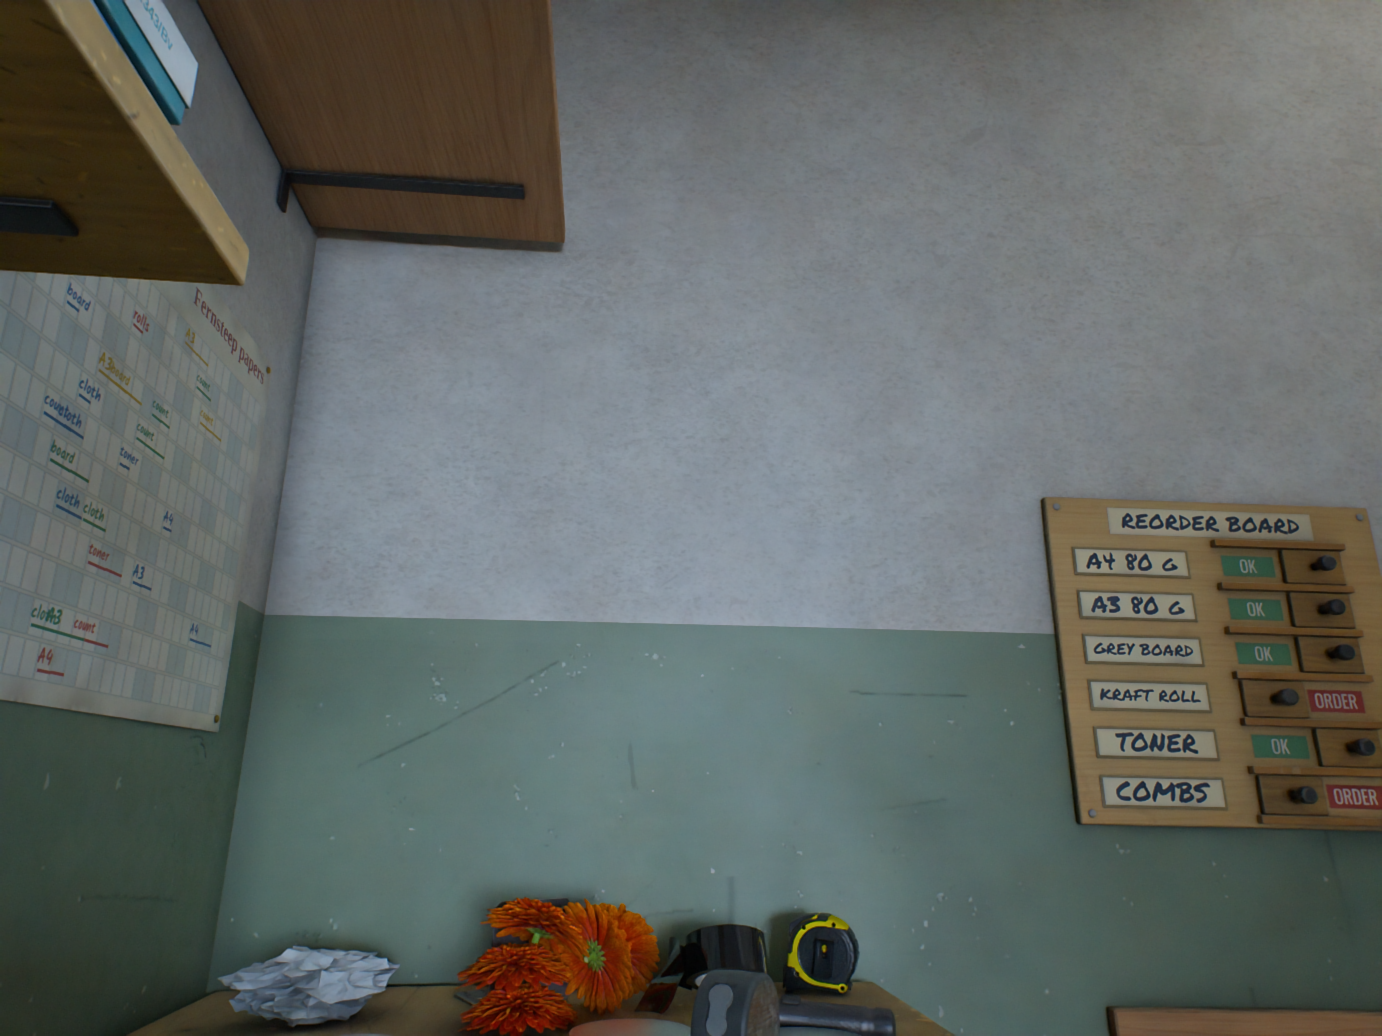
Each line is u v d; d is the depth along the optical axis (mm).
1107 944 1216
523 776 1210
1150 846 1256
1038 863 1237
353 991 920
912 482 1377
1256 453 1441
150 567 926
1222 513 1391
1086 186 1556
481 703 1231
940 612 1323
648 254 1447
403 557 1277
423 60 1068
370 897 1154
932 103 1577
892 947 1191
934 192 1527
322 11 1007
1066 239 1523
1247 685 1308
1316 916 1250
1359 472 1446
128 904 919
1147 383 1459
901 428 1400
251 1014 958
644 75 1541
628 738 1235
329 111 1148
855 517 1353
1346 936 1247
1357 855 1278
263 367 1200
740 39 1579
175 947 1025
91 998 863
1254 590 1354
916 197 1521
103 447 835
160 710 958
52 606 769
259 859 1155
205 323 1030
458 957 1144
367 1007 986
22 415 723
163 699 964
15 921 746
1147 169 1576
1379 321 1528
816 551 1333
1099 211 1544
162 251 413
